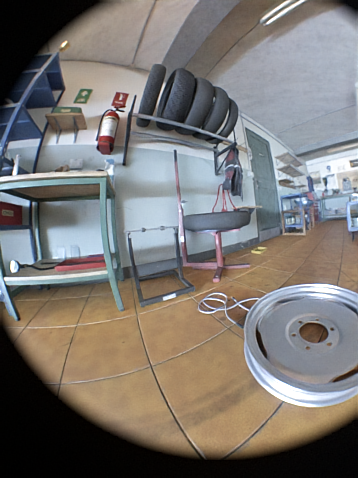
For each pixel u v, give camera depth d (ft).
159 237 3.732
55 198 1.787
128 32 1.317
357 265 2.214
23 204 1.153
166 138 3.593
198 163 4.764
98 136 2.325
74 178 1.335
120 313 1.549
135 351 0.903
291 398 0.362
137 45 1.943
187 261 3.924
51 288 1.465
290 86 4.559
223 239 5.287
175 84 2.210
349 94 3.766
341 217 11.605
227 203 5.547
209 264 3.791
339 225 8.606
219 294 2.385
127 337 1.089
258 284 2.621
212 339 1.249
